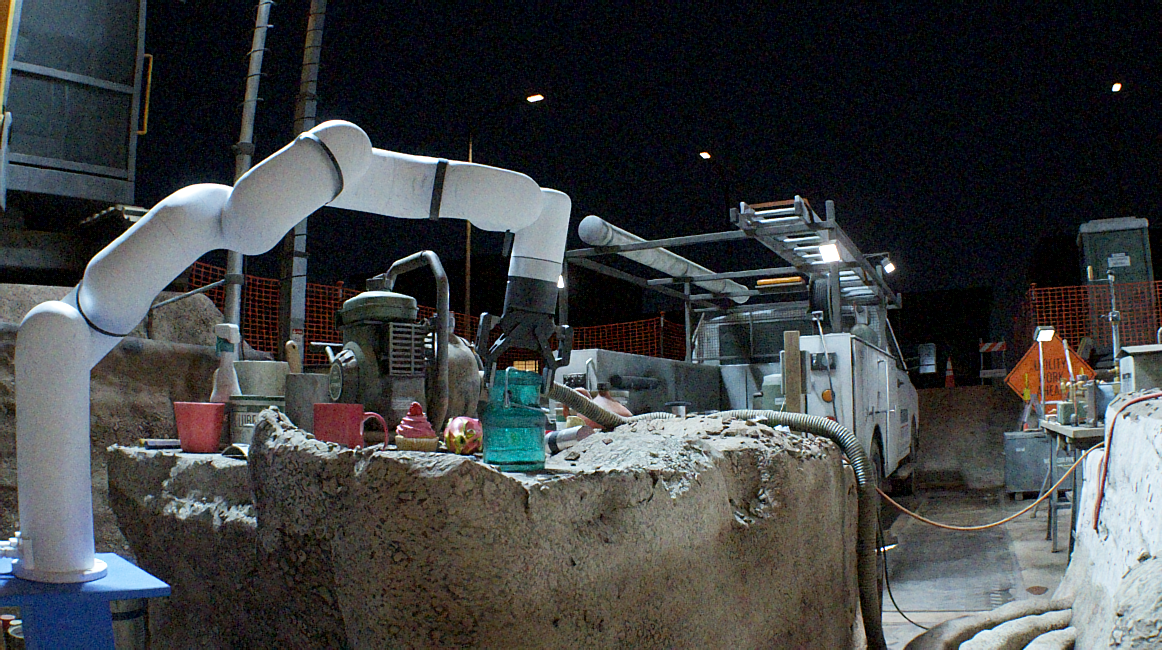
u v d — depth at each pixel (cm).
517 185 102.2
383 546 82.6
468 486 82.7
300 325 584.9
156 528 121.1
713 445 152.1
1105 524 138.8
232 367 155.0
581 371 510.9
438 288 163.0
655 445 125.1
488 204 100.1
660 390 592.7
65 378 71.6
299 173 84.0
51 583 66.1
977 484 854.3
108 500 279.8
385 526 82.7
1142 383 165.3
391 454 86.1
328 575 88.0
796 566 153.4
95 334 84.2
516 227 104.2
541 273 110.5
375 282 168.5
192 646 114.8
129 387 299.1
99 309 76.2
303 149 84.9
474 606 80.7
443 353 161.1
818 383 435.6
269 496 92.3
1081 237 1015.3
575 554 89.9
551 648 83.8
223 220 87.1
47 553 67.8
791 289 688.1
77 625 68.4
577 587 89.1
